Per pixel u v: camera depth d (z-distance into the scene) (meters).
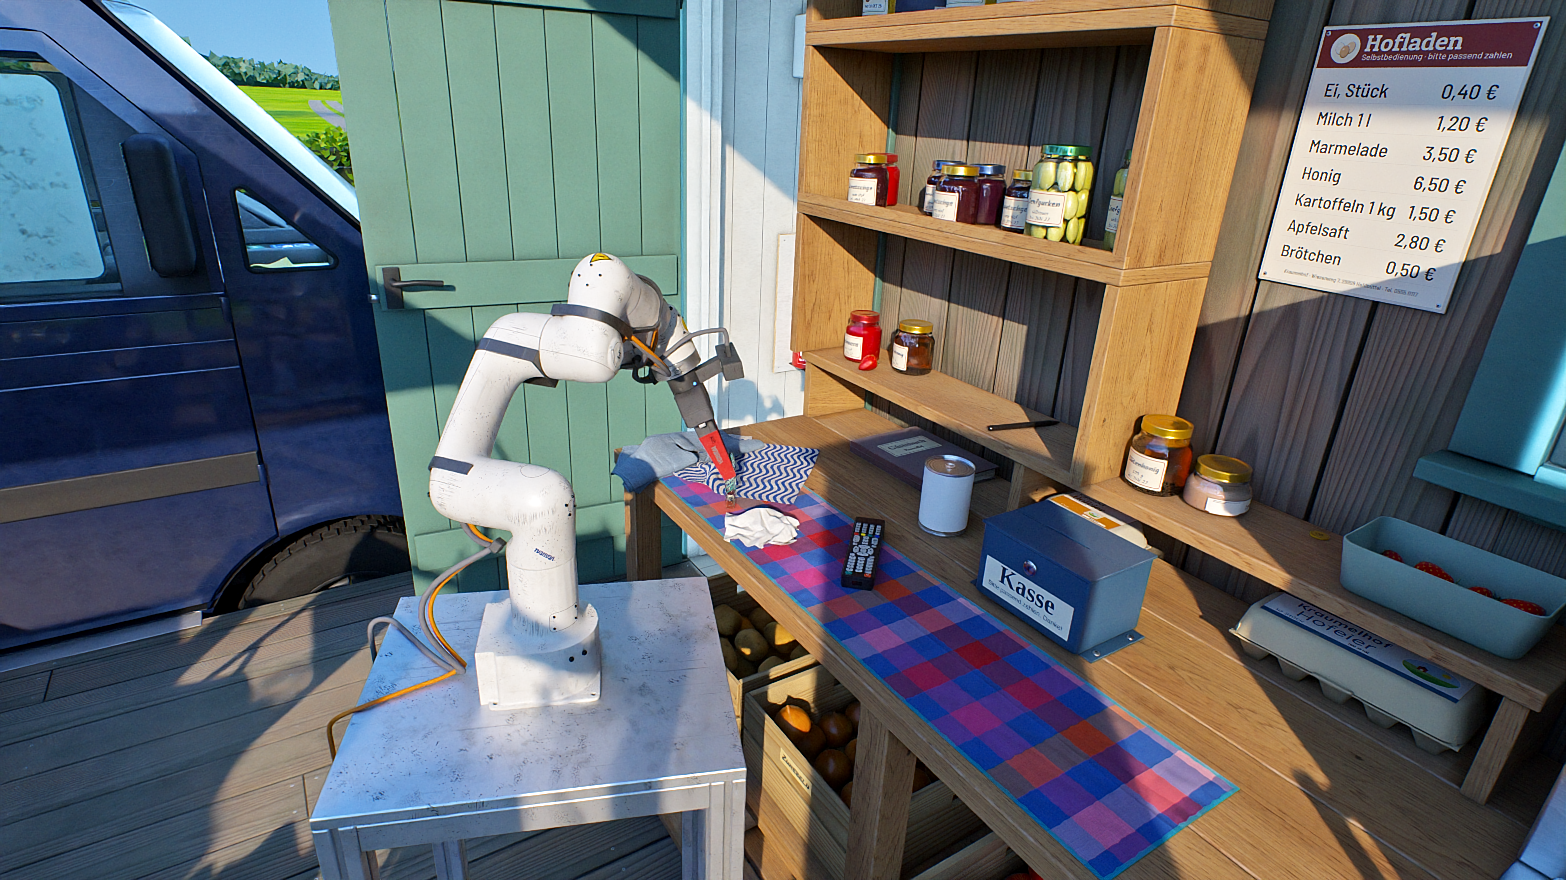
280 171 2.280
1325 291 1.042
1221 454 1.196
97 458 2.258
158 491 2.353
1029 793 0.827
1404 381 0.987
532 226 2.275
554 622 0.972
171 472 2.354
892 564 1.233
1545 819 0.748
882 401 1.849
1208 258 1.133
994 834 1.160
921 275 1.671
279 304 2.364
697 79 2.377
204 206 2.212
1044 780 0.845
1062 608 1.042
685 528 1.356
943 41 1.280
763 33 2.555
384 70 1.992
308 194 2.329
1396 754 0.906
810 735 1.452
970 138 1.498
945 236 1.294
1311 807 0.829
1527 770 0.892
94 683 2.212
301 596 2.631
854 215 1.478
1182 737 0.915
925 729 0.908
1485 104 0.875
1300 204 1.044
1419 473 0.937
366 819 0.828
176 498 2.393
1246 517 1.095
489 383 0.991
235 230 2.260
